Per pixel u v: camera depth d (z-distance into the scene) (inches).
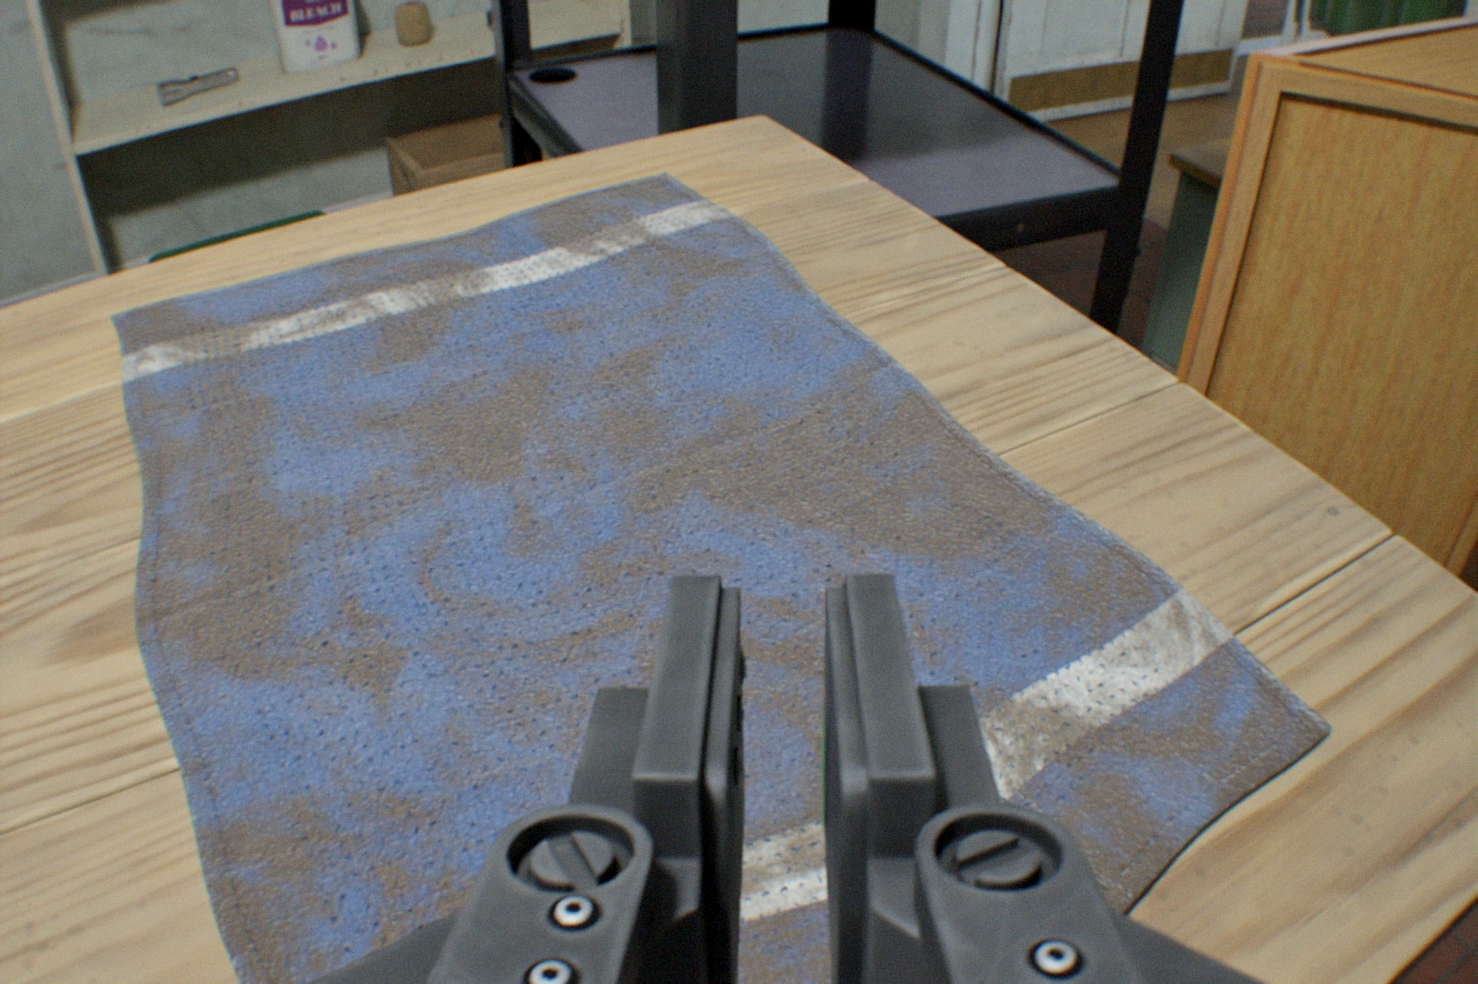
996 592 18.56
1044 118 126.24
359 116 95.90
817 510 20.14
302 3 81.11
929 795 3.43
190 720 16.10
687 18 36.30
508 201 30.23
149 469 20.79
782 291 26.03
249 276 27.14
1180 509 20.47
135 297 26.45
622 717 4.36
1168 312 81.73
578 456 21.28
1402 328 45.22
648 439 21.70
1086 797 15.33
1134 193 49.43
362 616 17.97
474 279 26.54
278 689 16.71
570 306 25.56
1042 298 26.41
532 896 3.07
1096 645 17.63
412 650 17.42
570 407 22.50
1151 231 106.07
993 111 56.79
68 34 79.00
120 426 22.23
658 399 22.73
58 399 23.03
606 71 60.64
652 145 33.23
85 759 15.65
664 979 3.31
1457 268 43.04
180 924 13.66
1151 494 20.80
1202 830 15.06
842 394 22.90
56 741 15.87
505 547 19.30
